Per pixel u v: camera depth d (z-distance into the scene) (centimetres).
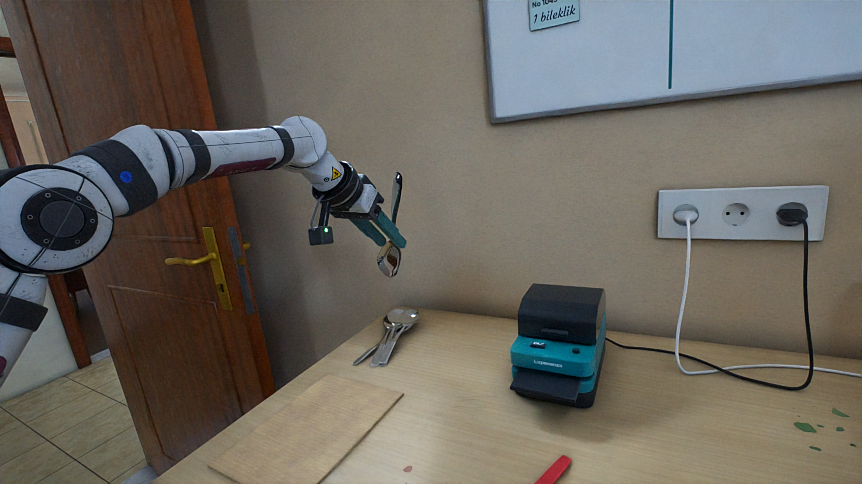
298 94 103.8
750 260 66.7
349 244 108.8
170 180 33.8
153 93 95.0
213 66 116.3
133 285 125.8
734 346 68.7
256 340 104.1
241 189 124.4
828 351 64.7
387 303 107.7
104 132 110.4
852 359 61.5
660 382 61.6
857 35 53.2
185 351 120.5
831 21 54.1
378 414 61.0
